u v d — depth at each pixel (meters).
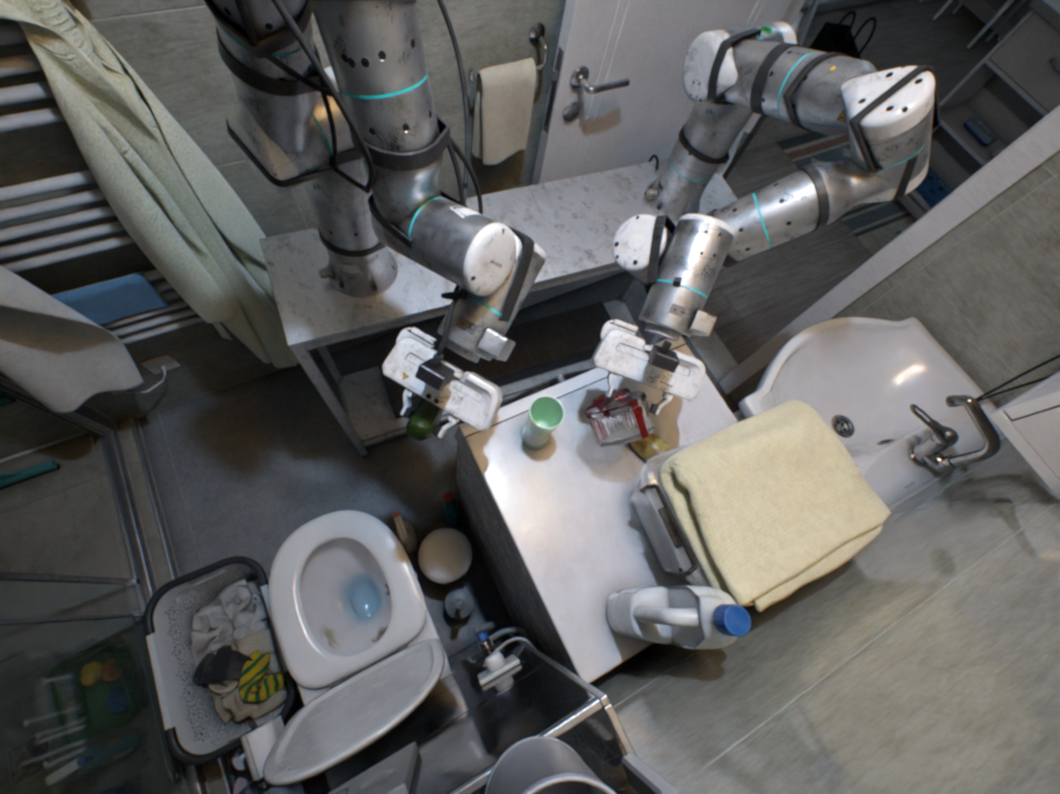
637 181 1.312
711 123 1.041
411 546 1.594
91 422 1.570
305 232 1.103
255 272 1.275
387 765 0.632
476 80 1.122
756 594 0.711
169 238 0.987
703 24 1.223
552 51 1.214
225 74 0.934
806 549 0.749
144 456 1.682
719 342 2.227
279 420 1.815
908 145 0.686
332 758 0.761
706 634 0.633
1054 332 1.082
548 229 1.206
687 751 0.551
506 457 0.989
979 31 3.658
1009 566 0.586
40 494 1.586
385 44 0.468
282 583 1.218
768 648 0.705
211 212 1.039
